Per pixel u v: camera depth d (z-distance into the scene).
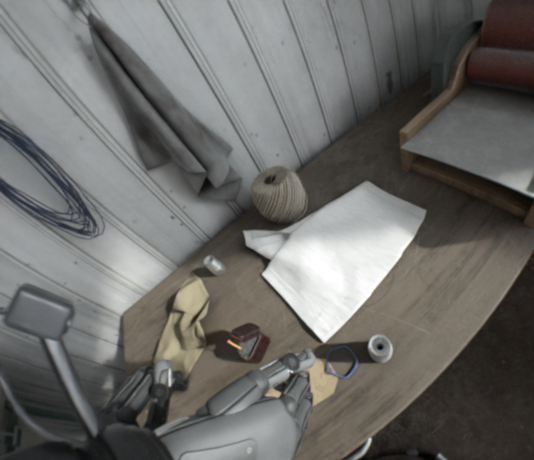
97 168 0.412
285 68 0.488
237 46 0.421
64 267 0.466
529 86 0.283
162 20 0.340
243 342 0.295
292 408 0.119
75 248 0.457
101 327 0.594
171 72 0.393
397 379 0.242
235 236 0.554
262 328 0.371
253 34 0.418
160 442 0.079
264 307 0.396
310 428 0.247
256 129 0.533
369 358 0.273
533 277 0.714
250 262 0.479
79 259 0.476
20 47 0.253
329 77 0.550
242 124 0.510
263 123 0.534
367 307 0.317
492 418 0.529
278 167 0.480
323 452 0.223
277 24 0.429
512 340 0.640
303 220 0.462
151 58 0.365
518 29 0.276
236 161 0.551
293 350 0.326
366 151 0.537
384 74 0.625
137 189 0.471
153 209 0.510
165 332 0.441
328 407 0.256
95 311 0.560
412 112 0.553
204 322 0.431
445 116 0.376
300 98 0.544
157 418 0.138
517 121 0.287
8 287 0.413
